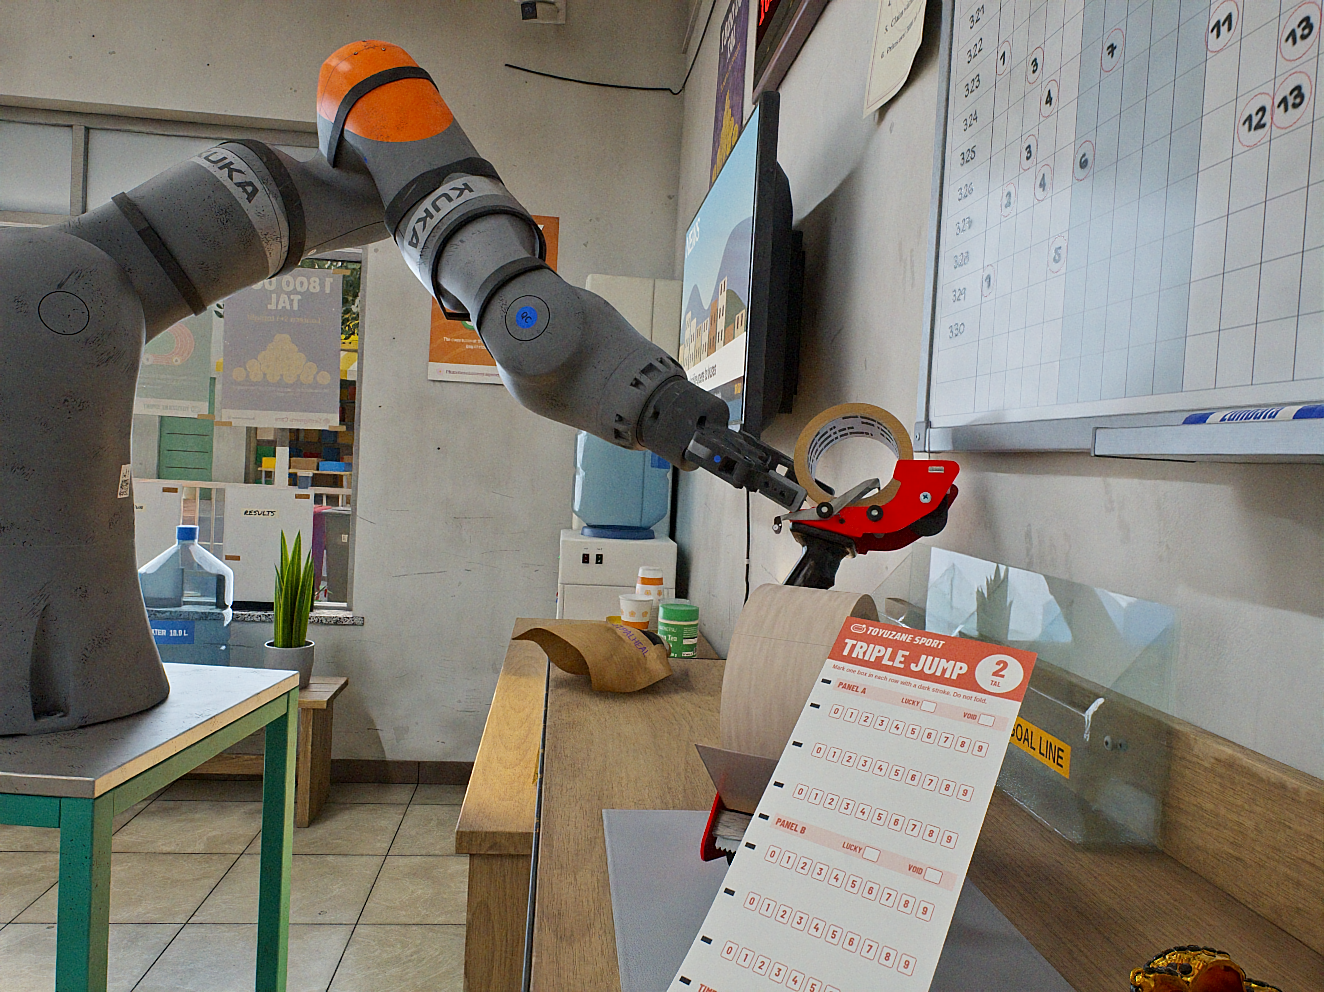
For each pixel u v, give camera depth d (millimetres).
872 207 1138
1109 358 594
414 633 3290
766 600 446
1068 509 664
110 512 874
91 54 3105
